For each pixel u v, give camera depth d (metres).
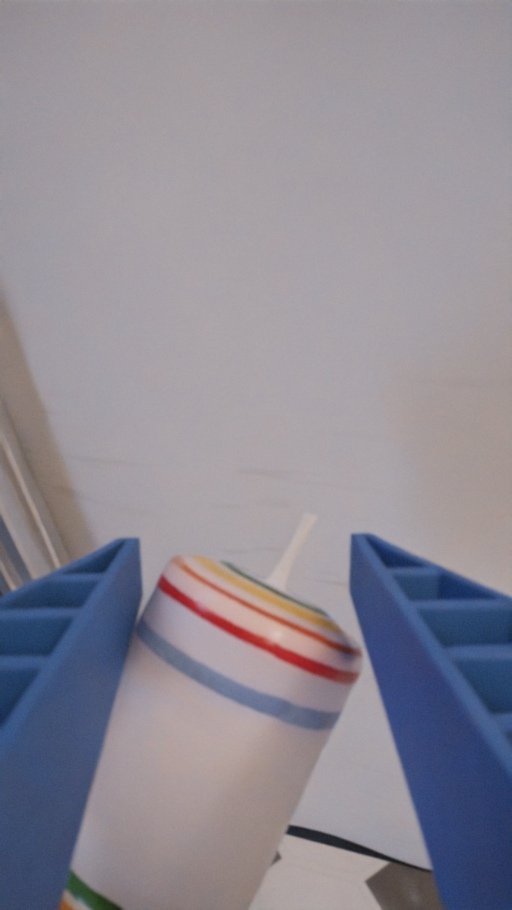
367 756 0.299
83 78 0.127
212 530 0.214
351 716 0.280
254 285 0.152
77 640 0.074
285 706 0.094
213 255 0.148
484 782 0.053
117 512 0.218
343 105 0.122
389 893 0.356
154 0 0.117
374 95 0.120
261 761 0.093
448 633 0.084
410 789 0.078
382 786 0.314
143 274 0.154
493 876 0.052
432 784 0.068
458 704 0.060
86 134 0.134
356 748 0.298
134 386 0.178
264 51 0.119
